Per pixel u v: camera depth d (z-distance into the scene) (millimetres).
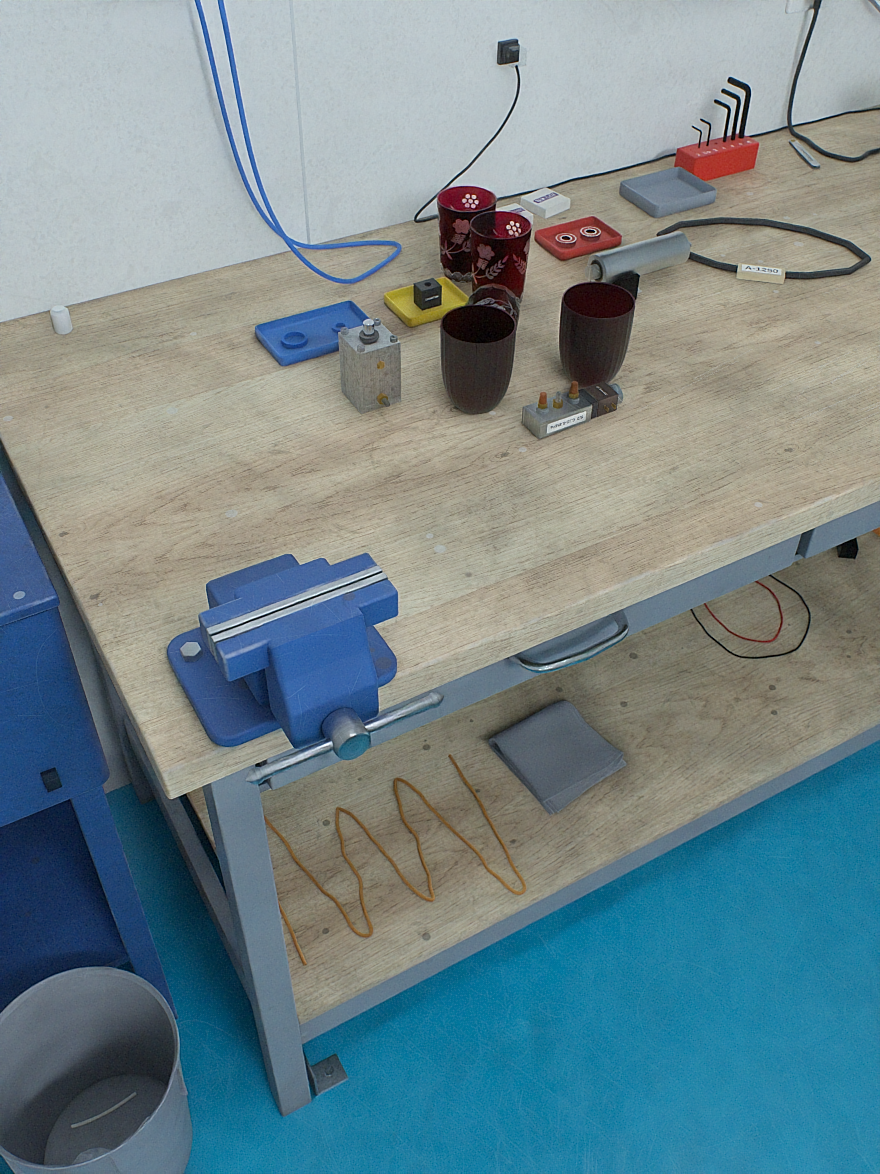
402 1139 1534
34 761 1164
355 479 1157
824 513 1157
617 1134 1542
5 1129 1381
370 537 1093
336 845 1581
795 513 1129
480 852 1575
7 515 1122
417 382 1285
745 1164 1516
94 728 1189
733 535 1101
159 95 1302
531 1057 1617
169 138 1338
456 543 1088
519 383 1286
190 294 1420
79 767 1203
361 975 1442
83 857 1598
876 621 1910
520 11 1465
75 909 1539
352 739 843
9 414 1231
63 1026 1471
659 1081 1594
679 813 1626
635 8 1550
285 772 1063
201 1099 1569
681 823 1620
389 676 951
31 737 1141
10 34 1187
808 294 1438
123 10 1227
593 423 1232
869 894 1813
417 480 1157
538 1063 1611
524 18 1475
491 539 1093
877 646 1868
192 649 954
